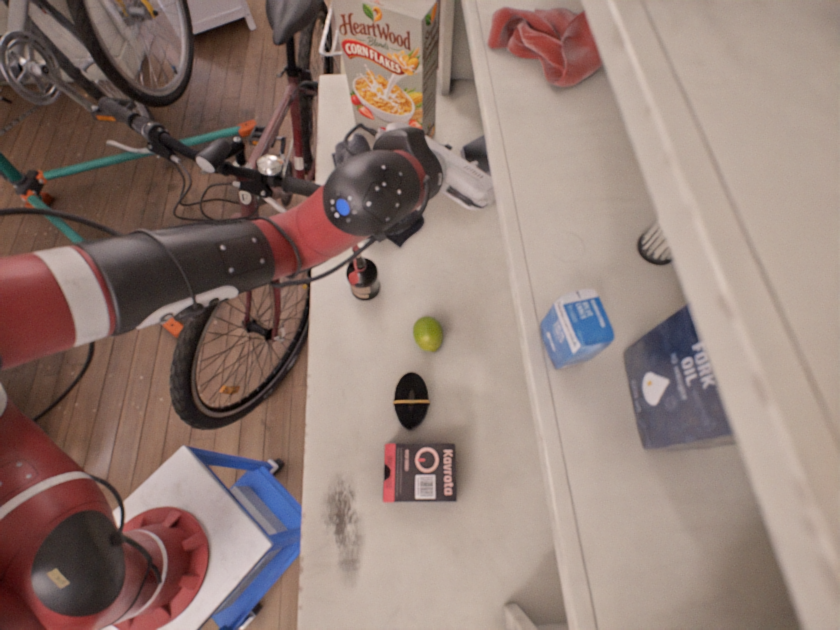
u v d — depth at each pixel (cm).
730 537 36.4
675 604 34.4
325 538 68.8
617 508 37.2
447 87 107.4
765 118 18.7
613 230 49.0
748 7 21.8
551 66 59.4
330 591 65.9
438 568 67.2
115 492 66.5
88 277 36.7
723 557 35.8
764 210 16.7
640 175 52.3
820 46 20.6
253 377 162.2
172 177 200.8
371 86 90.4
